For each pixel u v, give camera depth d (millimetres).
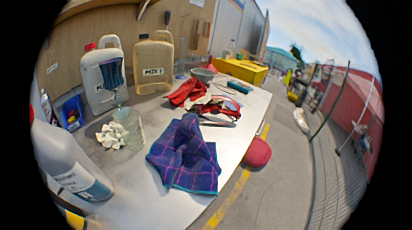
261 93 715
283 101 2980
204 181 188
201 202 174
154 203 152
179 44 698
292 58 10224
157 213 136
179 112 402
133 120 324
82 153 85
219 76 850
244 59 1453
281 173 1035
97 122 270
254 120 434
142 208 134
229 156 280
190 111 417
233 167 253
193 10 592
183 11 544
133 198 145
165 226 117
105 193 107
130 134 277
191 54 844
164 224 120
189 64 827
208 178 190
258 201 769
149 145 265
